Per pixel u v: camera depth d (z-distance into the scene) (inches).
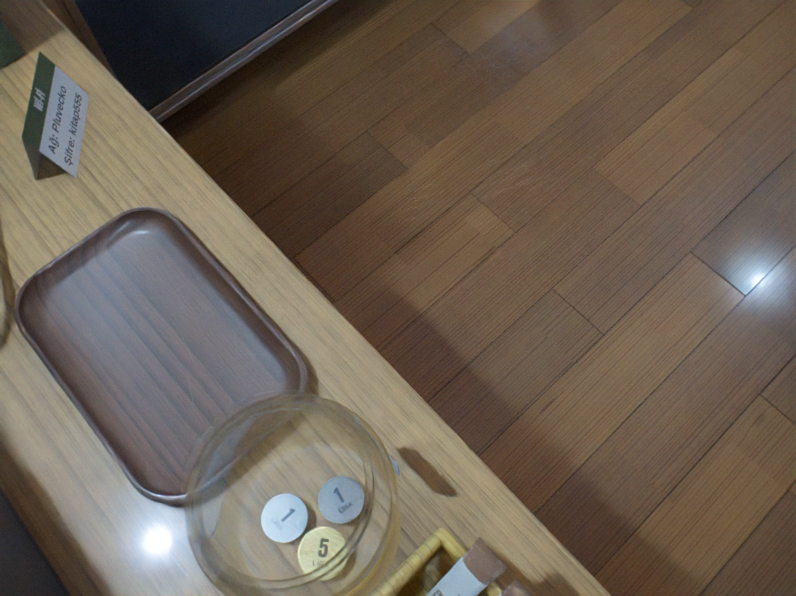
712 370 54.51
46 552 15.42
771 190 61.25
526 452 52.14
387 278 58.41
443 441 16.27
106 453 16.31
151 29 58.22
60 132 19.28
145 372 16.96
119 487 15.98
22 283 18.21
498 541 15.33
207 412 16.51
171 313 17.60
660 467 51.49
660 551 49.07
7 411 16.78
